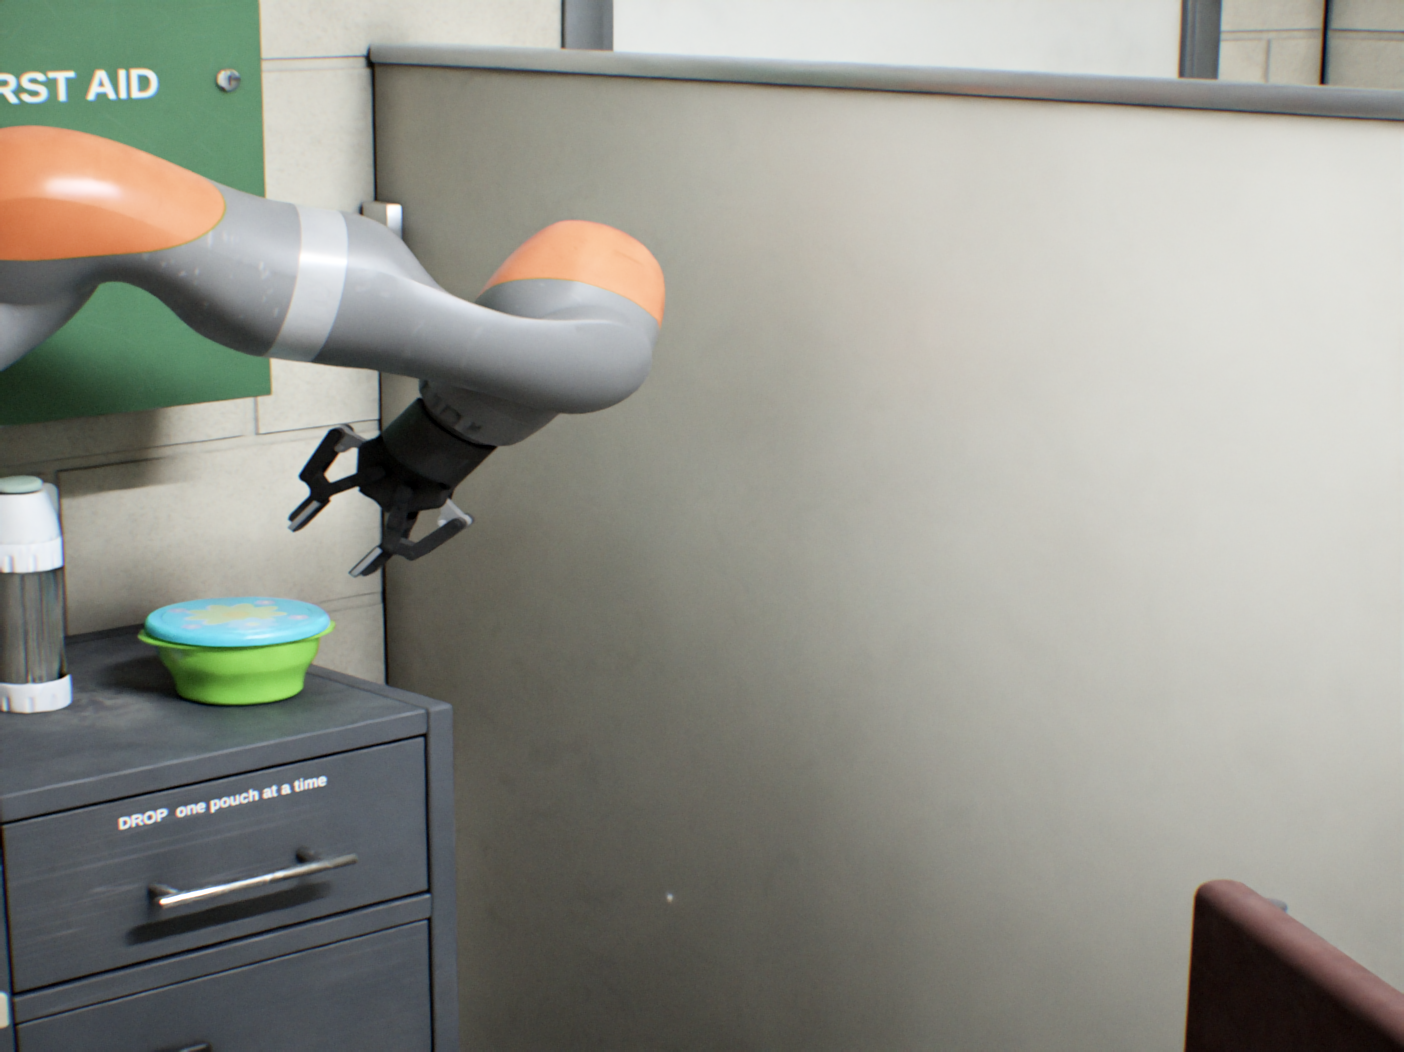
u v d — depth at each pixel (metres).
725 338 2.397
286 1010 2.310
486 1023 2.812
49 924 2.147
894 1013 2.404
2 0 2.242
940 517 2.263
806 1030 2.485
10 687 2.310
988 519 2.228
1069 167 2.108
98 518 2.577
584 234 2.202
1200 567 2.091
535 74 2.503
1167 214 2.054
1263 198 1.993
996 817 2.280
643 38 2.872
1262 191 1.993
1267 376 2.019
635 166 2.435
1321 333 1.980
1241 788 2.102
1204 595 2.094
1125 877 2.197
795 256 2.322
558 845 2.680
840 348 2.306
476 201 2.591
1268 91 1.968
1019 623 2.225
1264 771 2.084
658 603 2.518
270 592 2.717
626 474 2.516
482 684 2.716
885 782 2.361
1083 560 2.168
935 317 2.228
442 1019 2.417
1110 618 2.160
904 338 2.255
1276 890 2.096
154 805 2.187
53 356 2.339
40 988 2.161
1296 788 2.067
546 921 2.714
